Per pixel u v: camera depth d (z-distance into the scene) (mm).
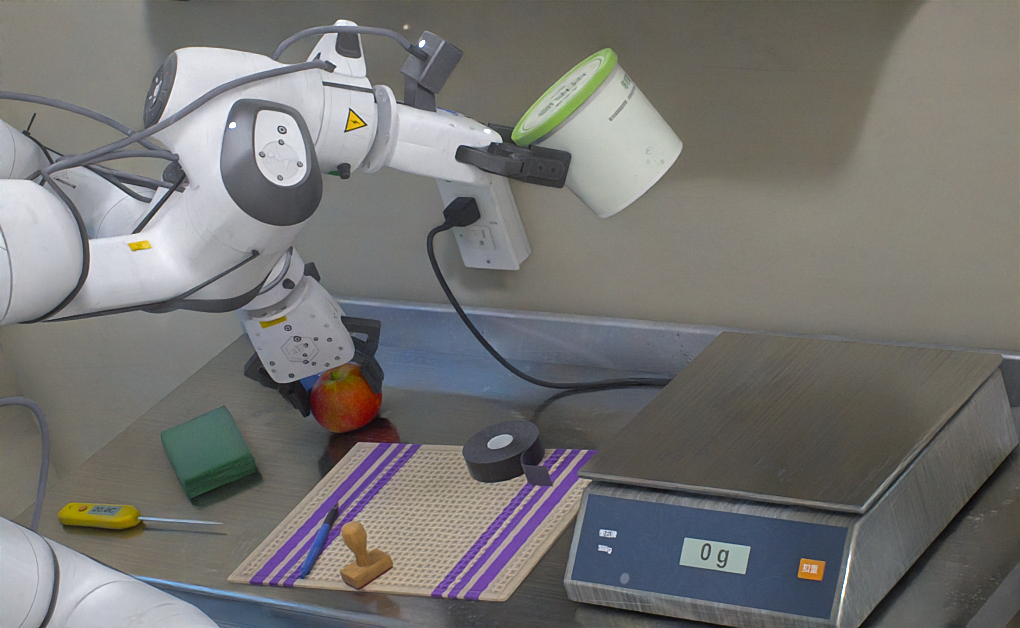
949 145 2814
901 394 2777
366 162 2450
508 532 2981
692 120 2998
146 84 3498
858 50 2819
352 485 3168
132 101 3531
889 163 2871
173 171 3077
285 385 3258
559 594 2852
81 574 2301
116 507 3256
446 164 2432
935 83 2784
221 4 3339
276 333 3191
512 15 3071
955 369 2789
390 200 3345
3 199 2167
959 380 2768
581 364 3266
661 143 2503
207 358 3720
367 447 3236
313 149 2344
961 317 2922
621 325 3194
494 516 3018
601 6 2989
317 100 2381
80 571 2302
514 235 3221
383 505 3108
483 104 3169
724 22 2901
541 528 2968
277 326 3184
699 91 2971
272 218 2303
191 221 2344
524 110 3137
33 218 2169
